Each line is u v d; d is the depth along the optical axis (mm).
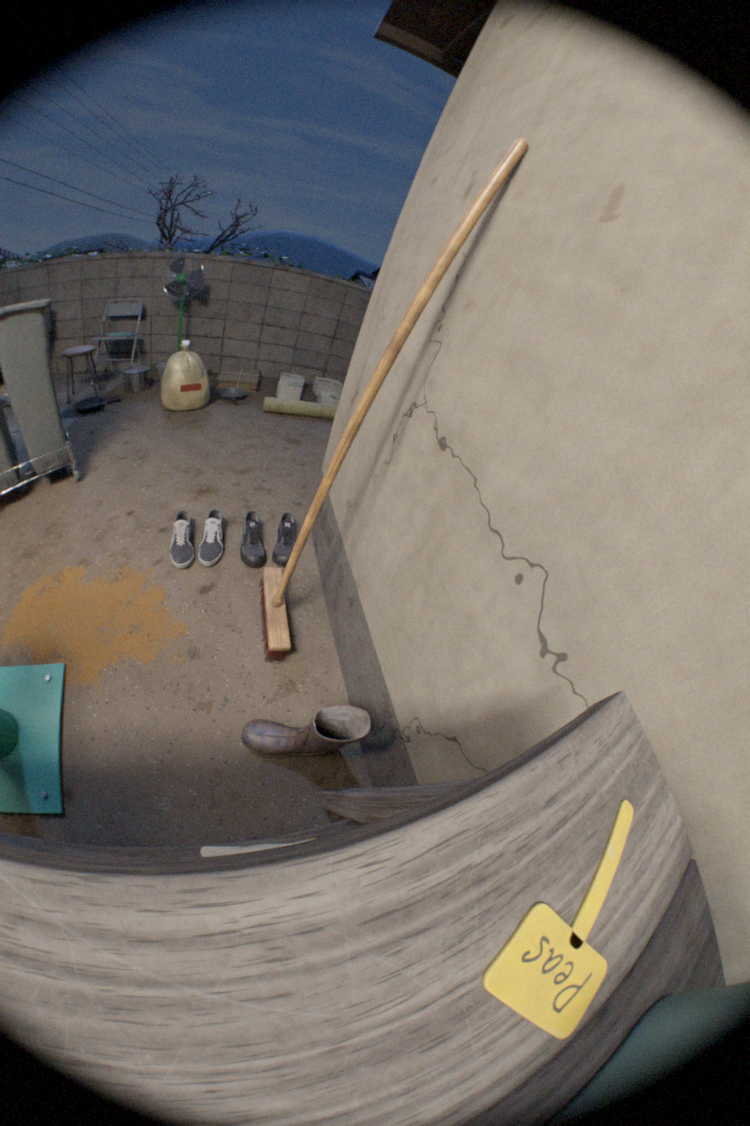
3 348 421
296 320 2404
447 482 431
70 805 373
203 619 875
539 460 278
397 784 561
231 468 1466
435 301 415
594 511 223
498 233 252
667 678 154
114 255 1241
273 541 1208
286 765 671
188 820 488
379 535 655
